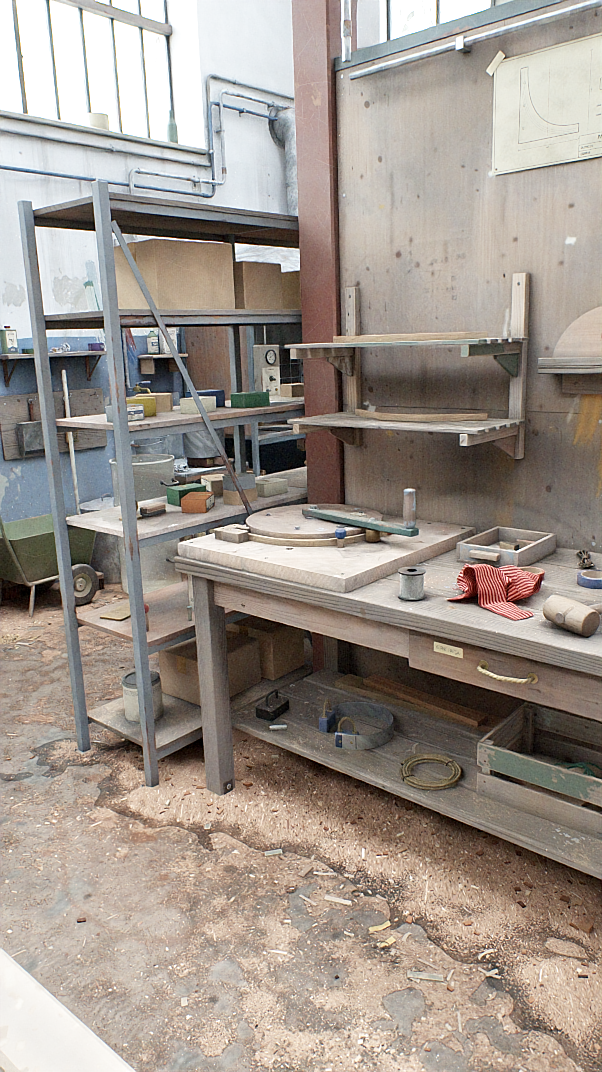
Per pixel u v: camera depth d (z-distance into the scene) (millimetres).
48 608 4619
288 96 6014
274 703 2670
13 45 4671
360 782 2676
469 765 2333
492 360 2471
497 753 2112
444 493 2683
